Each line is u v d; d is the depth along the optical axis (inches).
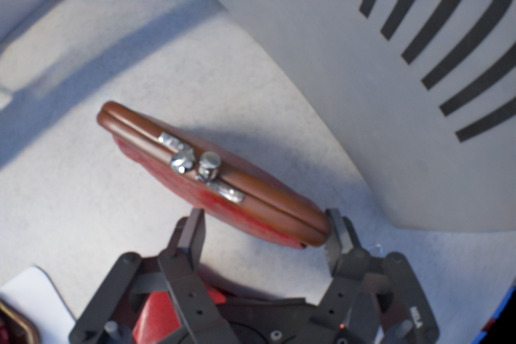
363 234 7.16
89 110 9.43
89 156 8.98
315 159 7.96
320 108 7.28
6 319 6.85
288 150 8.14
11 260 8.42
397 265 3.67
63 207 8.66
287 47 6.85
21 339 6.97
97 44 10.16
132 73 9.54
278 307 3.45
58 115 9.60
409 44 2.99
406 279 3.31
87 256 8.12
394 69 3.64
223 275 7.47
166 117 8.93
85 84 9.75
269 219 3.82
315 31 5.17
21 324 6.66
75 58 10.17
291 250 7.40
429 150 3.72
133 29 10.07
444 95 2.82
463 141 2.76
